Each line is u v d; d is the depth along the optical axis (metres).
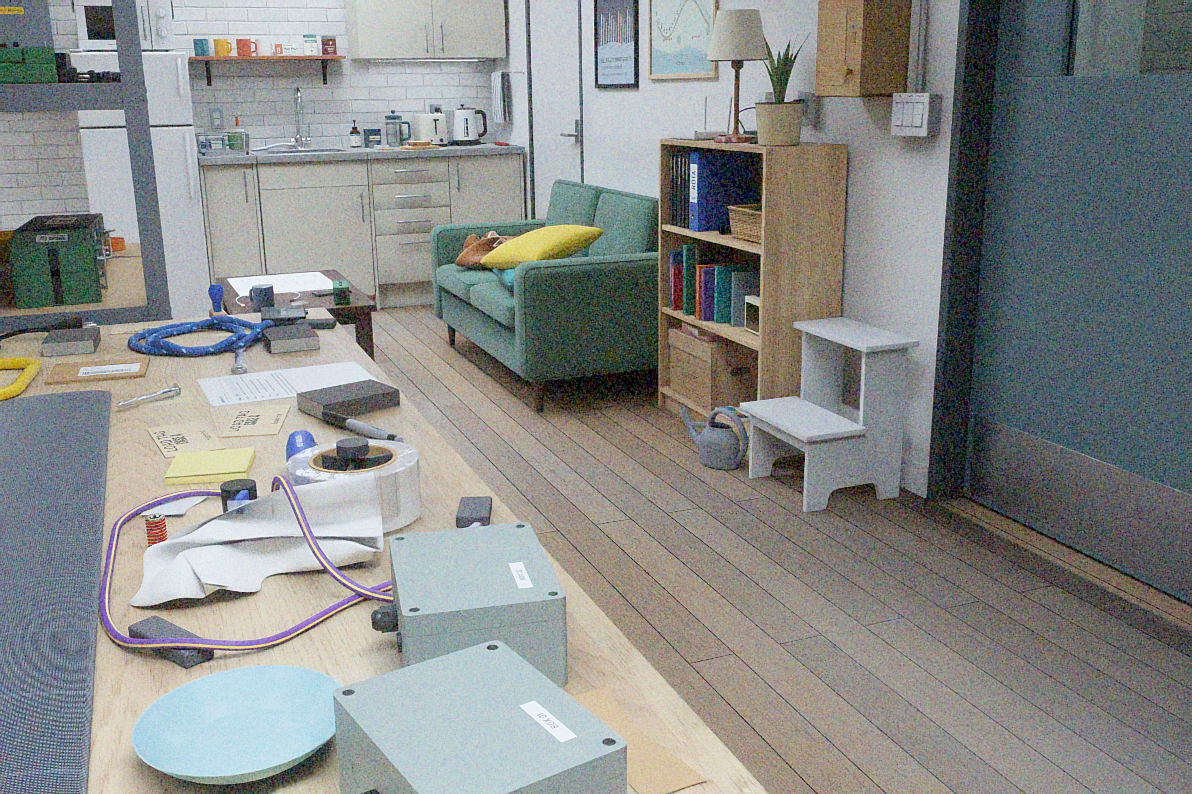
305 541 0.873
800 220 3.641
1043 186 3.027
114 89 1.800
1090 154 2.866
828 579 2.929
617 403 4.587
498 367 5.210
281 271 6.342
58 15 6.159
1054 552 3.074
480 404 4.604
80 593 0.831
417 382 4.966
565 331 4.367
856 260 3.698
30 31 6.040
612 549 3.141
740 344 4.123
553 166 6.325
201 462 1.119
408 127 6.801
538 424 4.318
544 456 3.942
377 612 0.737
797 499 3.496
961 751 2.168
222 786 0.610
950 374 3.355
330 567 0.825
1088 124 2.862
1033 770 2.105
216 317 1.776
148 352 1.622
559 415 4.432
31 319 1.835
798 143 3.623
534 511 3.432
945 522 3.295
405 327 6.120
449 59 6.776
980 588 2.863
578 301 4.359
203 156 6.134
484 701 0.576
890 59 3.317
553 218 5.464
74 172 6.371
